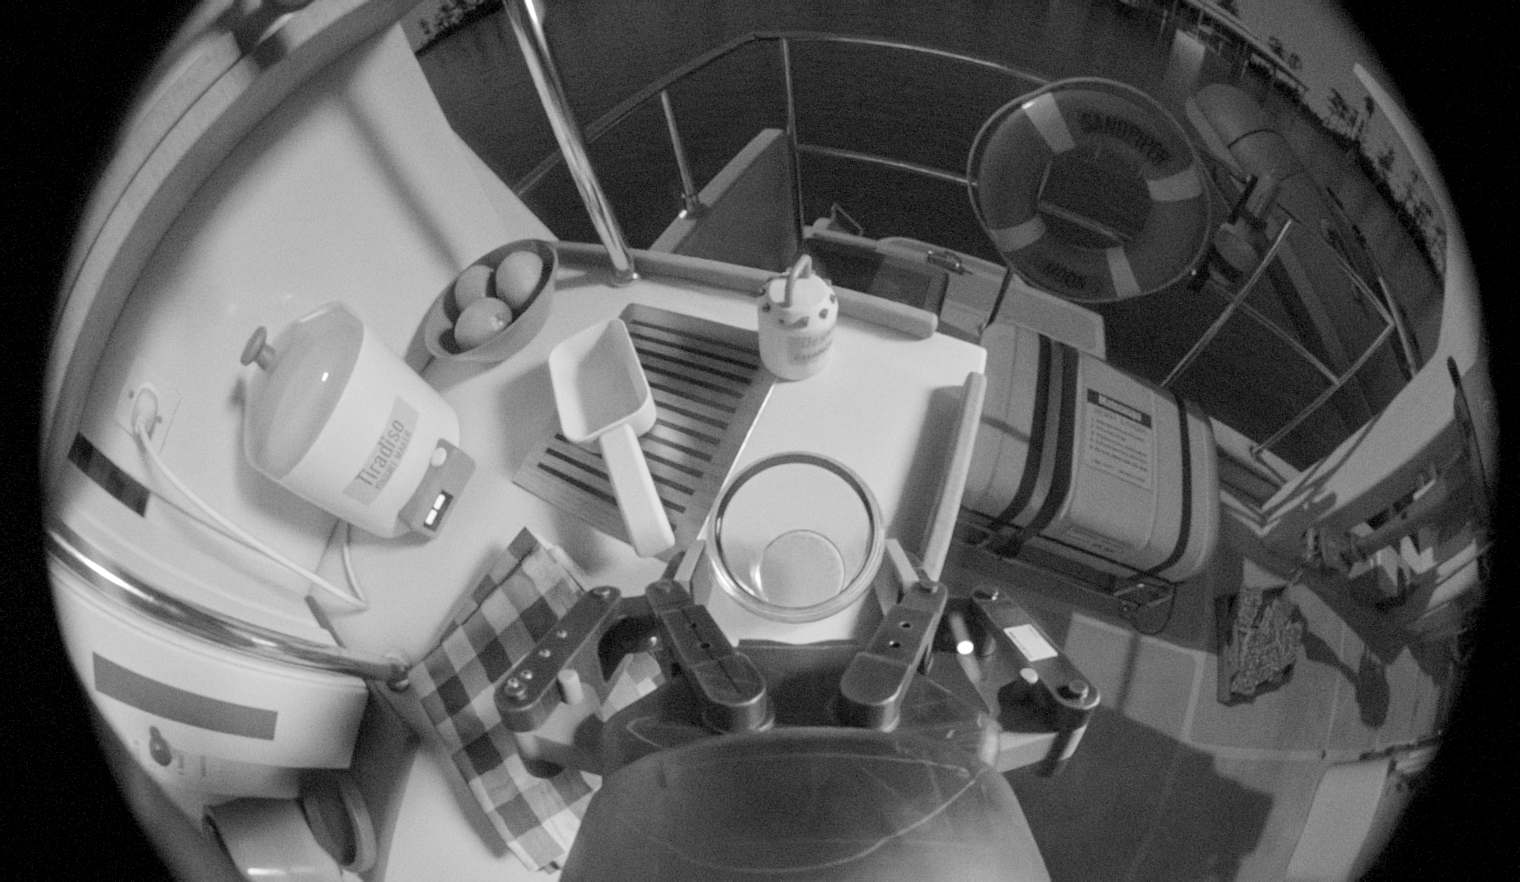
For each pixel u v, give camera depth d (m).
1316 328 0.651
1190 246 0.573
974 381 0.266
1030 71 0.543
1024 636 0.100
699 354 0.315
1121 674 0.893
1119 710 0.850
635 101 0.529
